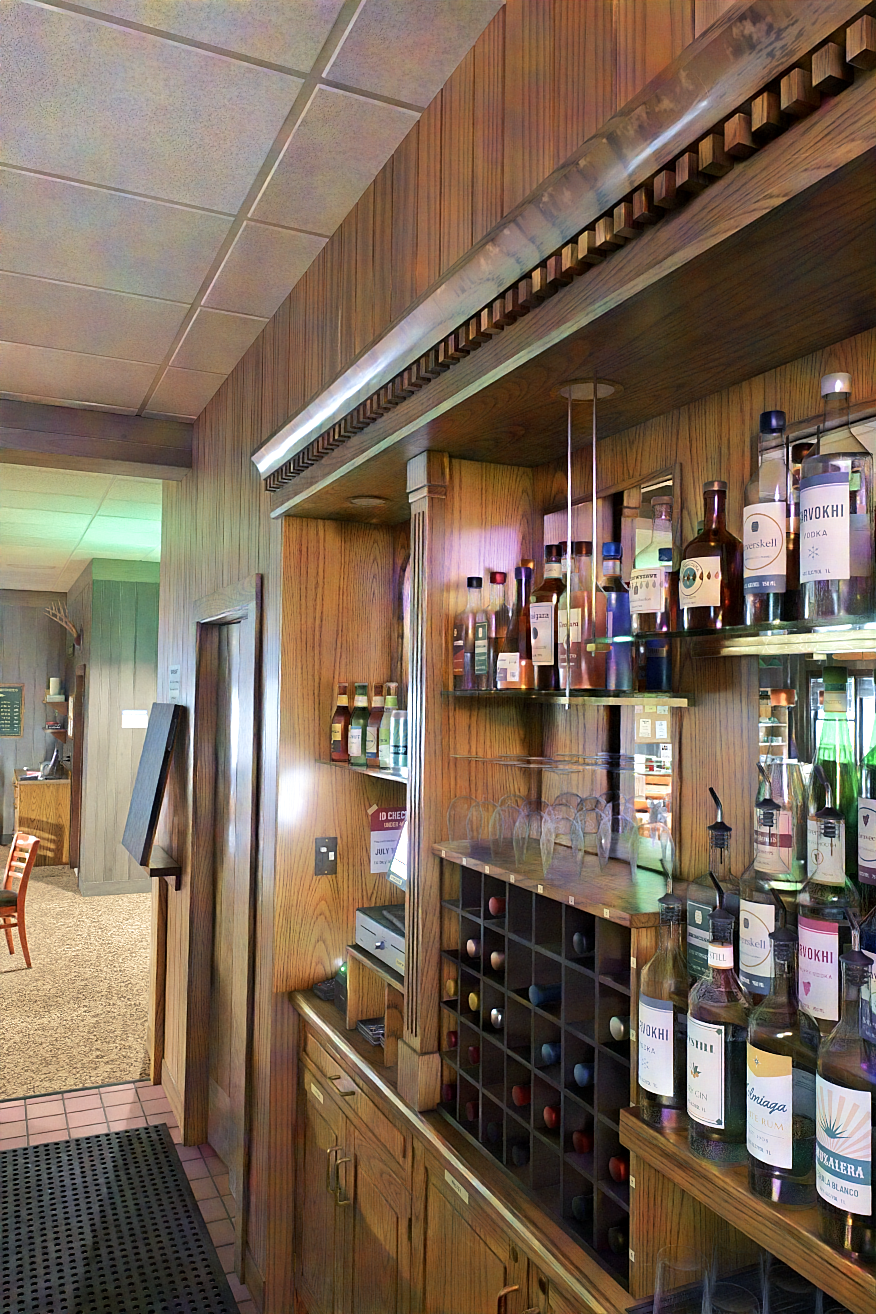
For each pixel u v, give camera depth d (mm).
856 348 1393
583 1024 1595
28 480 5515
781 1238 1106
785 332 1388
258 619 3062
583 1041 1613
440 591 2091
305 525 2896
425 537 2088
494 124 1683
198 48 1802
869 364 1371
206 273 2760
